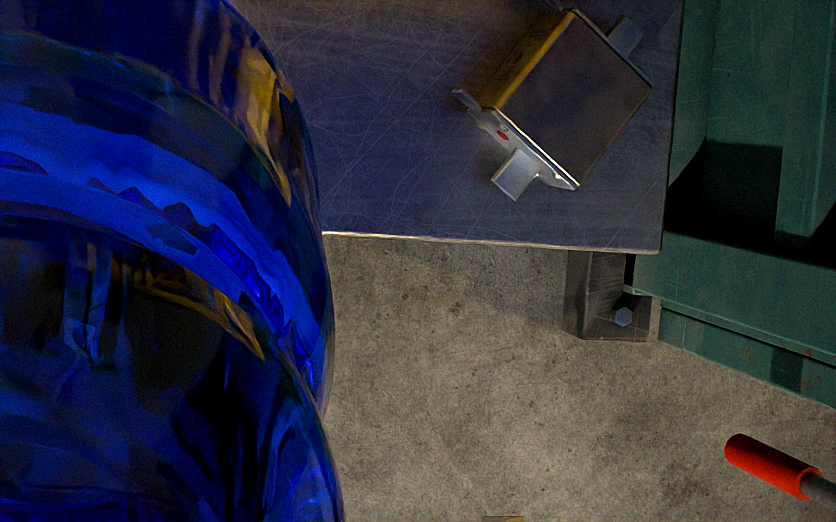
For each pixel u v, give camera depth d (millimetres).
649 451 1526
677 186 1394
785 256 1126
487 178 510
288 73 482
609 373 1497
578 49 483
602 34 485
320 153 489
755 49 1308
